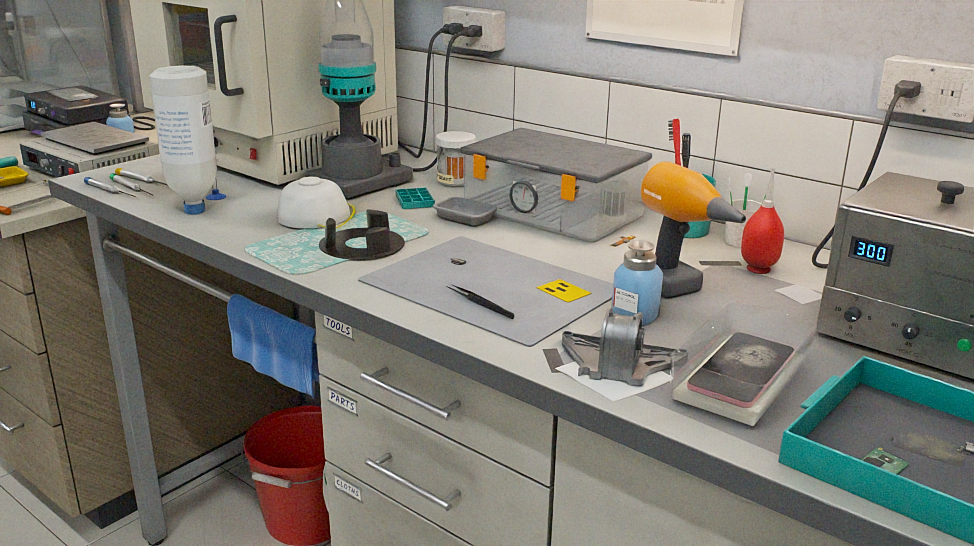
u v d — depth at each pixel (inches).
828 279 41.38
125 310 69.74
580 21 59.95
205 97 55.17
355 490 52.51
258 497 78.80
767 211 48.44
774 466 33.06
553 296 46.45
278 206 56.62
